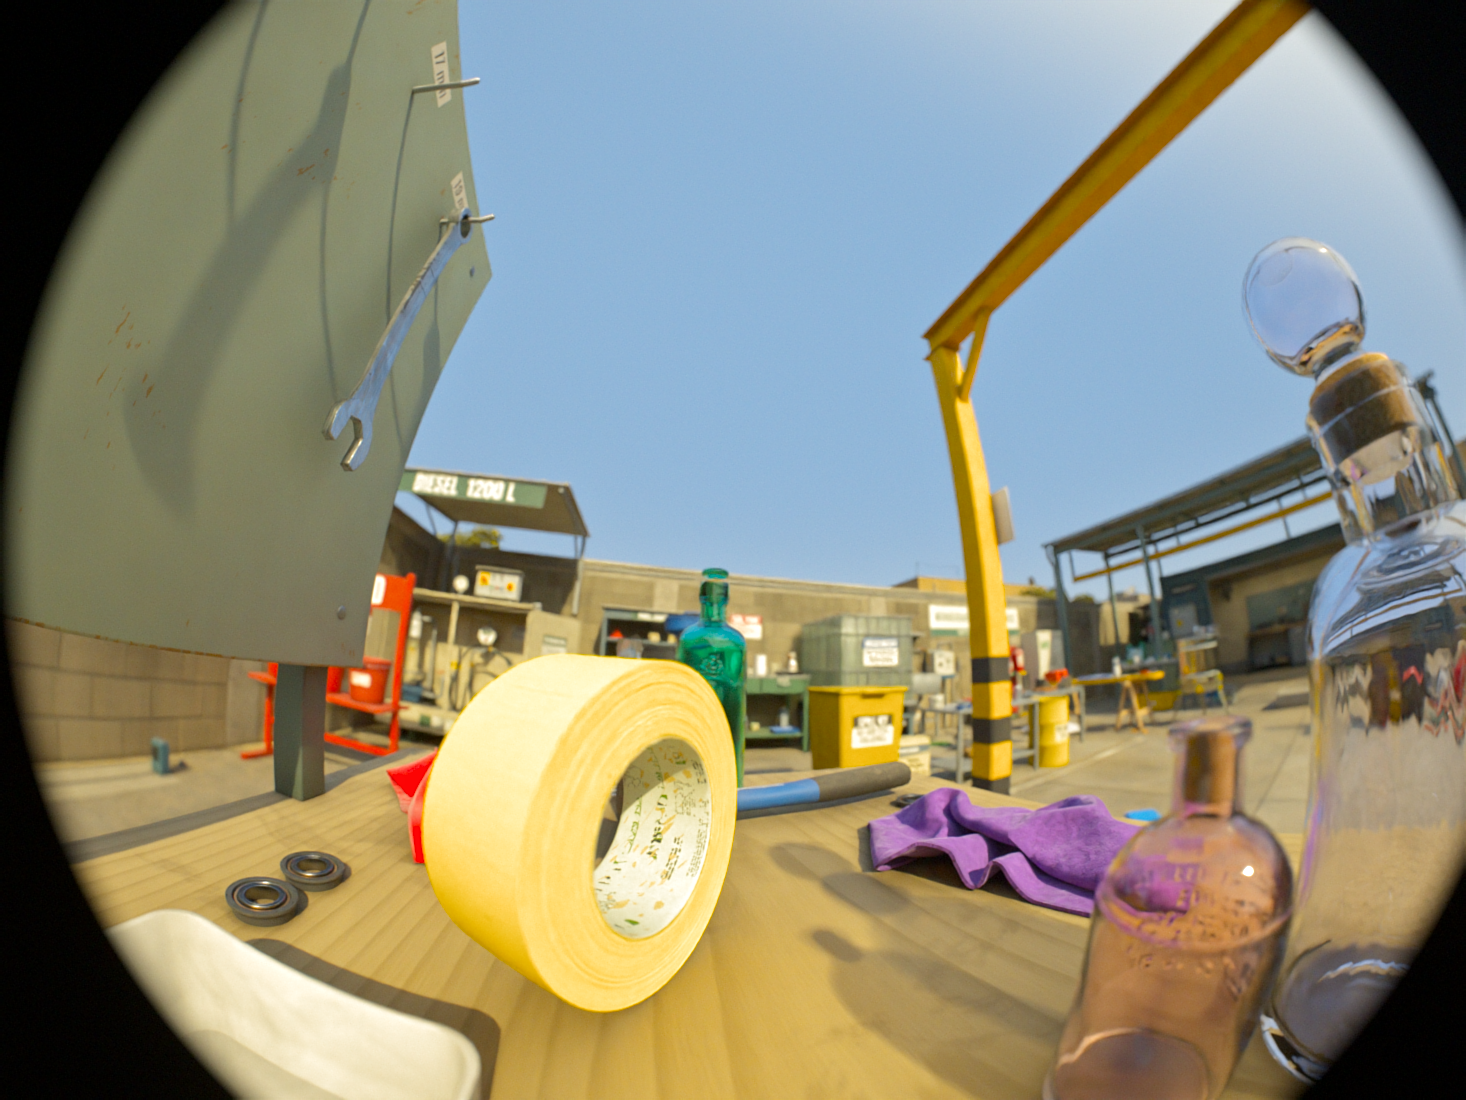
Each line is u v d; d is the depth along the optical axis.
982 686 1.458
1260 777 1.228
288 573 0.149
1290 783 0.980
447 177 0.202
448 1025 0.054
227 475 0.097
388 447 0.248
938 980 0.102
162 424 0.054
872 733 2.428
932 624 6.298
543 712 0.103
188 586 0.076
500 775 0.087
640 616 4.453
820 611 5.774
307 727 0.167
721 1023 0.086
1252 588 5.695
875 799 0.366
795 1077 0.062
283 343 0.116
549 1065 0.054
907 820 0.281
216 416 0.084
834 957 0.127
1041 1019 0.067
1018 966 0.099
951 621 6.435
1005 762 1.344
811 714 2.789
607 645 4.713
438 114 0.150
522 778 0.085
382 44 0.067
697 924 0.134
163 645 0.059
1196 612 5.704
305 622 0.165
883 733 2.450
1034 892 0.148
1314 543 3.453
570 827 0.090
